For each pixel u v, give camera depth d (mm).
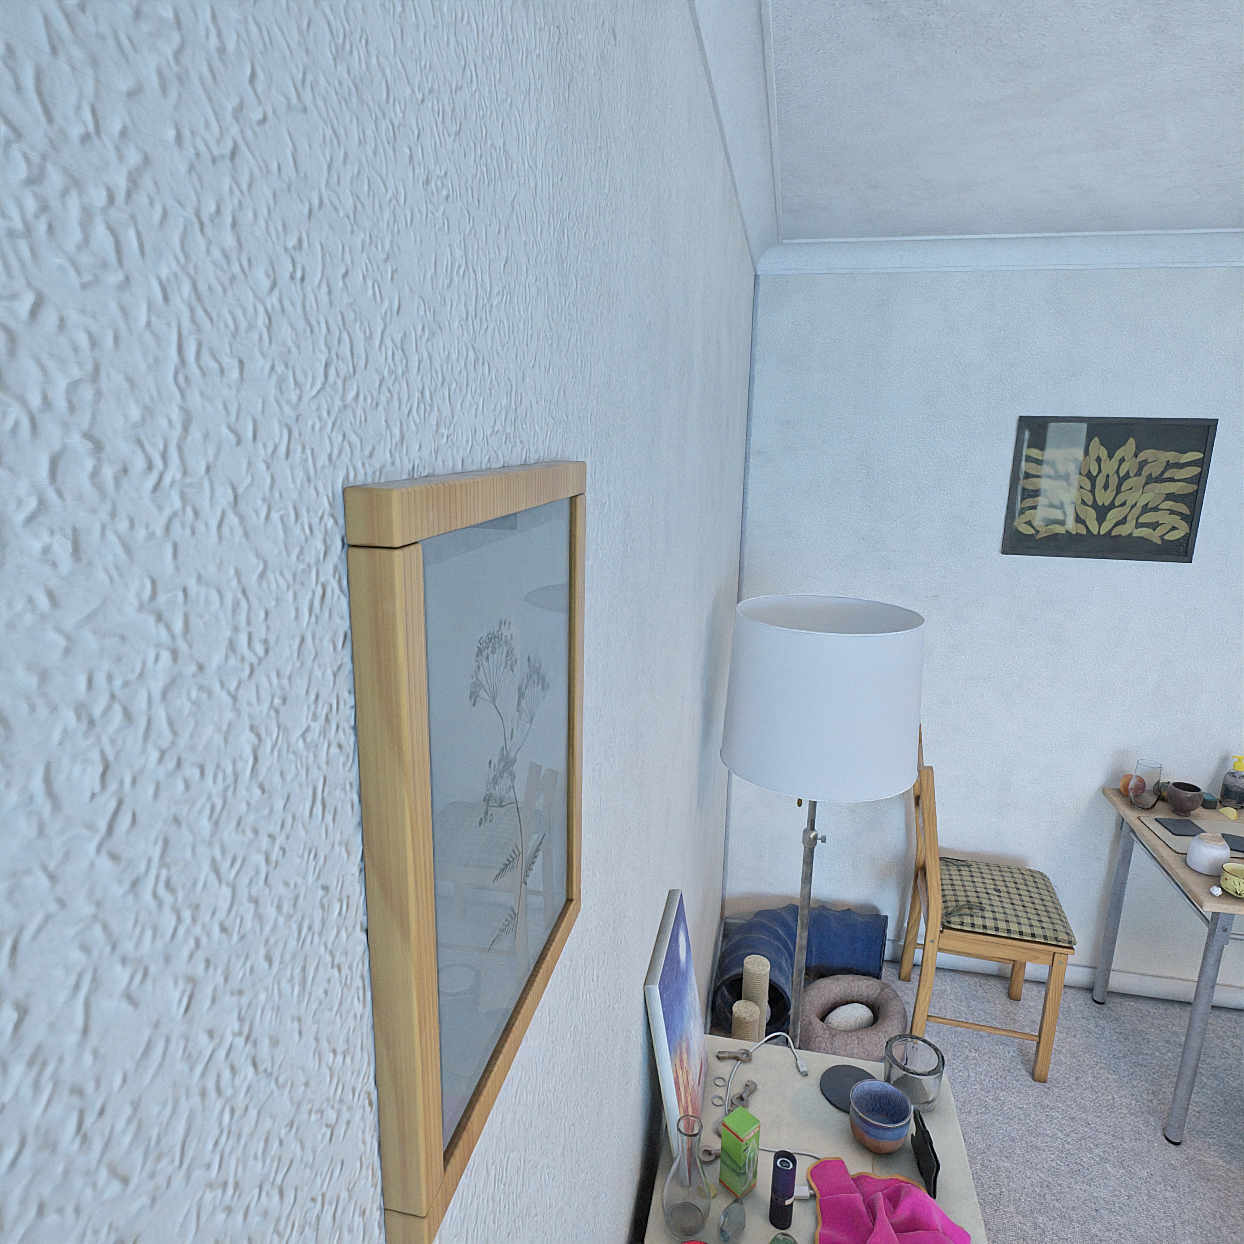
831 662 1470
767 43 1167
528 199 438
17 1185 169
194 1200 224
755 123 1468
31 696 165
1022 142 1565
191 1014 218
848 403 2539
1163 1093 2348
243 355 221
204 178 203
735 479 2245
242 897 236
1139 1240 1916
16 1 152
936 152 1630
